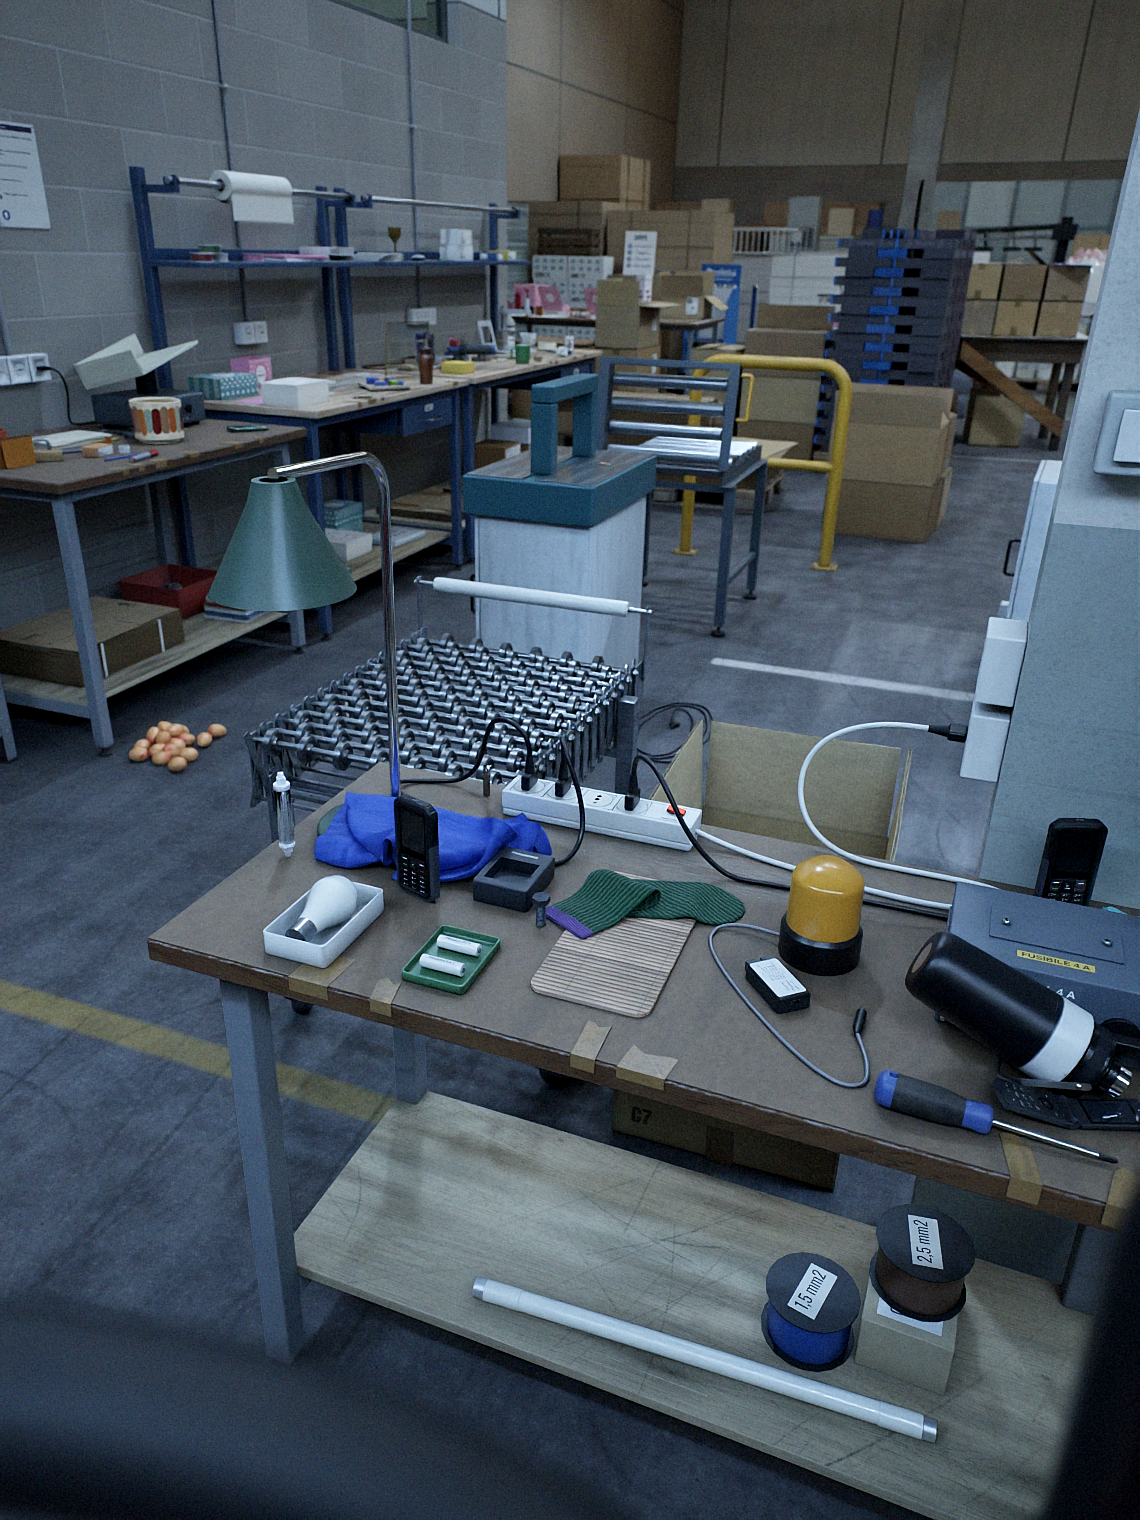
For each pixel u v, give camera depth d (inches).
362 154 211.92
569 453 144.39
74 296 154.44
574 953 48.53
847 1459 51.75
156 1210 72.95
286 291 197.27
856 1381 55.23
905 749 142.70
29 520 153.50
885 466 241.23
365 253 207.15
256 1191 56.83
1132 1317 7.17
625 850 57.29
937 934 41.90
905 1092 39.62
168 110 165.03
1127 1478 7.56
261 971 47.45
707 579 214.95
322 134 199.63
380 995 45.80
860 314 301.44
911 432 236.50
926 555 234.81
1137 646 48.78
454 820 57.72
